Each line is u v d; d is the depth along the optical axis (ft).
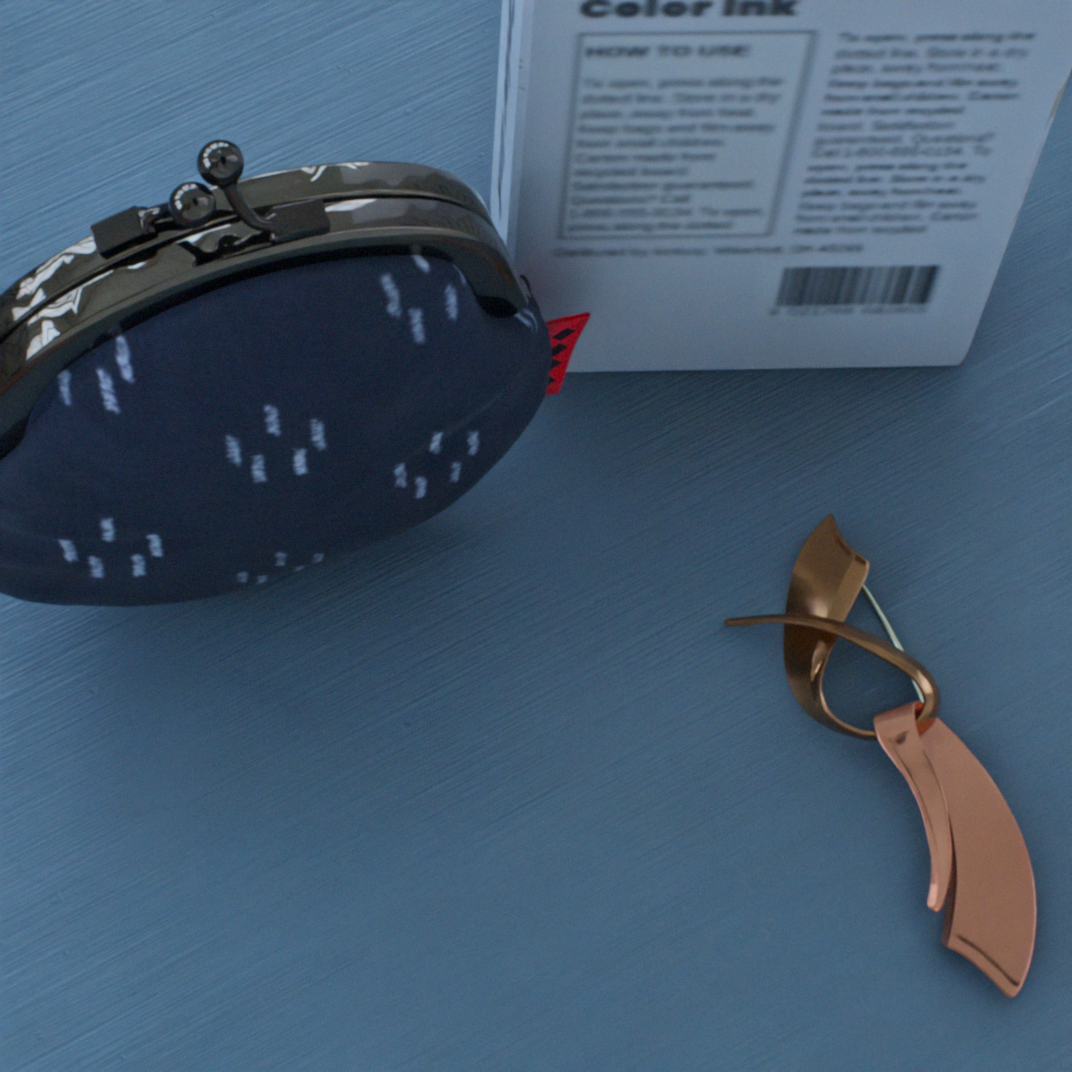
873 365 1.507
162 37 1.580
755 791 1.414
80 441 1.253
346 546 1.399
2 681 1.422
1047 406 1.508
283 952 1.371
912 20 1.234
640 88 1.271
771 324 1.464
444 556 1.459
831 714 1.415
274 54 1.579
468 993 1.366
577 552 1.463
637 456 1.487
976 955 1.372
